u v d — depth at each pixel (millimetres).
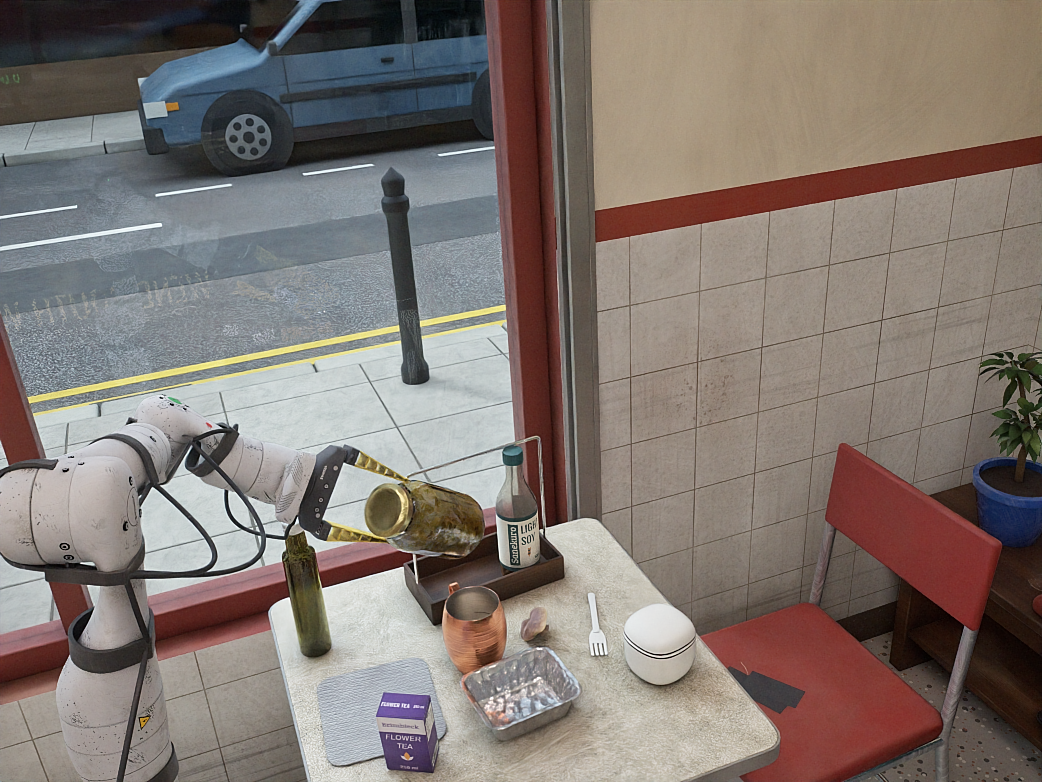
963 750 2180
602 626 1511
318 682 1437
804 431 2146
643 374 1926
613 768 1260
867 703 1681
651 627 1367
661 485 2059
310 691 1421
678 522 2118
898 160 1943
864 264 2019
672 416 1995
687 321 1914
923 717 1645
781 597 2337
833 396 2136
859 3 1770
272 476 1197
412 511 1256
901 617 2355
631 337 1881
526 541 1578
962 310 2174
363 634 1528
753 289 1941
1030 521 2073
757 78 1756
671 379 1956
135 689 855
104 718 869
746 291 1937
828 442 2187
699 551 2177
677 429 2014
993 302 2199
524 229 1774
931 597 1635
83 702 863
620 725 1326
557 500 2039
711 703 1352
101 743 877
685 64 1694
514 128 1691
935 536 1609
